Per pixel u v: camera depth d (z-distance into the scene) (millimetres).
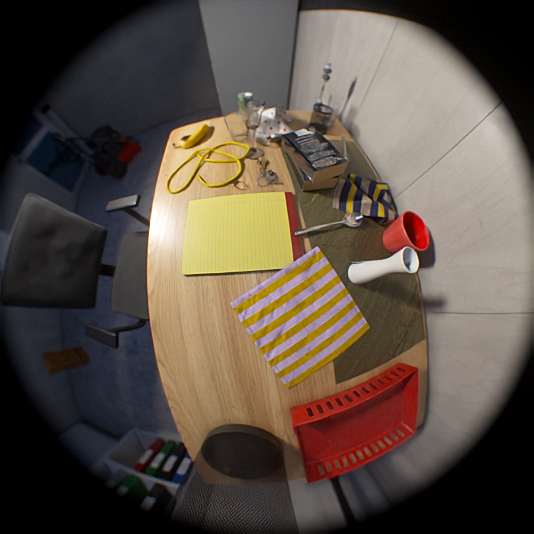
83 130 997
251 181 404
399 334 299
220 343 302
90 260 457
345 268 343
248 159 427
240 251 345
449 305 240
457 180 179
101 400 701
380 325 308
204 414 252
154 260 346
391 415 234
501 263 108
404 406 229
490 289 131
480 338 138
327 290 329
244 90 837
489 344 112
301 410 243
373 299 324
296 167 380
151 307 316
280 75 741
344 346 297
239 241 351
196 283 334
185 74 1047
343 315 315
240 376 283
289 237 355
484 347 122
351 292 329
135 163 1393
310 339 305
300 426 244
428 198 275
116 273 598
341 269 343
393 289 330
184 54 799
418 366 272
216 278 338
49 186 765
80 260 404
